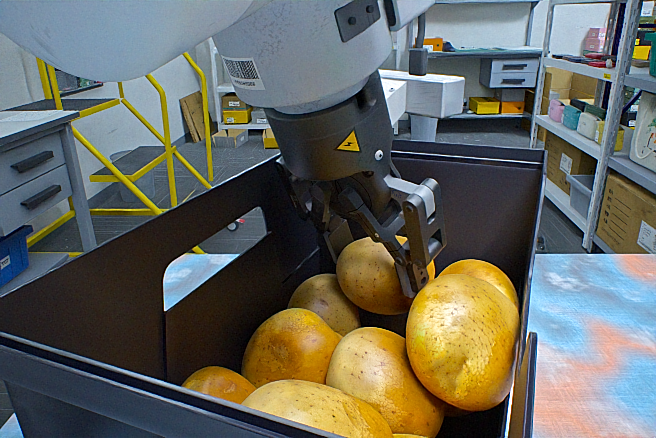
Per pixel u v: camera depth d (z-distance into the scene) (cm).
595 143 252.8
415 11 28.2
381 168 31.4
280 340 35.2
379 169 31.3
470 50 472.0
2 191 160.6
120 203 332.2
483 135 497.0
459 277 31.0
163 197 341.8
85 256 23.6
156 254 28.1
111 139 345.8
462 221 42.8
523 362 18.9
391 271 38.0
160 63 10.4
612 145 230.1
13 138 157.4
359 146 29.7
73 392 16.0
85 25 9.1
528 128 507.5
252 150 458.9
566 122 287.2
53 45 10.4
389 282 38.2
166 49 9.8
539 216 32.7
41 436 20.9
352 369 30.6
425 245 32.1
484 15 495.2
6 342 18.9
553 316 62.1
